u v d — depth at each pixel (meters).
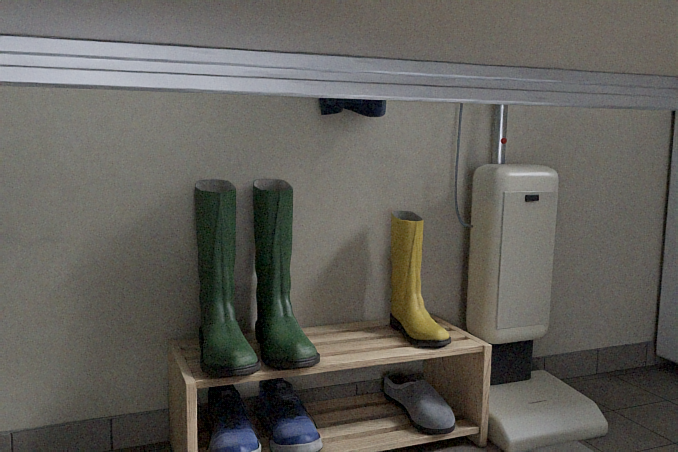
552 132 1.845
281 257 1.437
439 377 1.696
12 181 1.347
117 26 0.441
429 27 0.427
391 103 1.646
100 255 1.430
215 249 1.379
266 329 1.400
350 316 1.680
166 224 1.475
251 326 1.583
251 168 1.532
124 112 1.411
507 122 1.785
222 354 1.275
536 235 1.631
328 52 0.563
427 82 0.623
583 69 0.670
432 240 1.744
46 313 1.404
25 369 1.403
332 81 0.580
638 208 2.005
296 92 0.569
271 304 1.424
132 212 1.444
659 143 2.003
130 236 1.449
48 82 0.497
